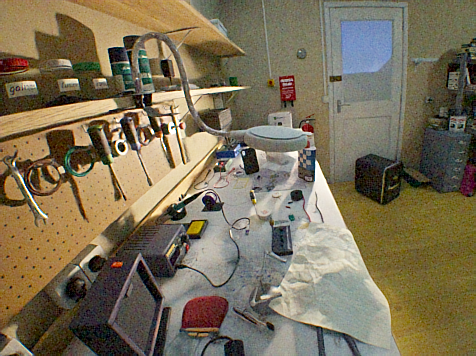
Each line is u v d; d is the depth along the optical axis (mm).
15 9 264
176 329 353
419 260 1329
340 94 2213
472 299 975
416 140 2421
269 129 394
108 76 540
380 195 1990
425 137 2252
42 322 271
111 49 465
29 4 291
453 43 2025
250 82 2141
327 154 2449
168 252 466
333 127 2327
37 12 311
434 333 861
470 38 2001
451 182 2021
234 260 533
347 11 1921
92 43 475
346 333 322
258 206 780
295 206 759
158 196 757
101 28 503
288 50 2042
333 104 2256
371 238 1612
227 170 1153
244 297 425
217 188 951
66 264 335
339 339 324
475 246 1333
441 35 1997
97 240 456
